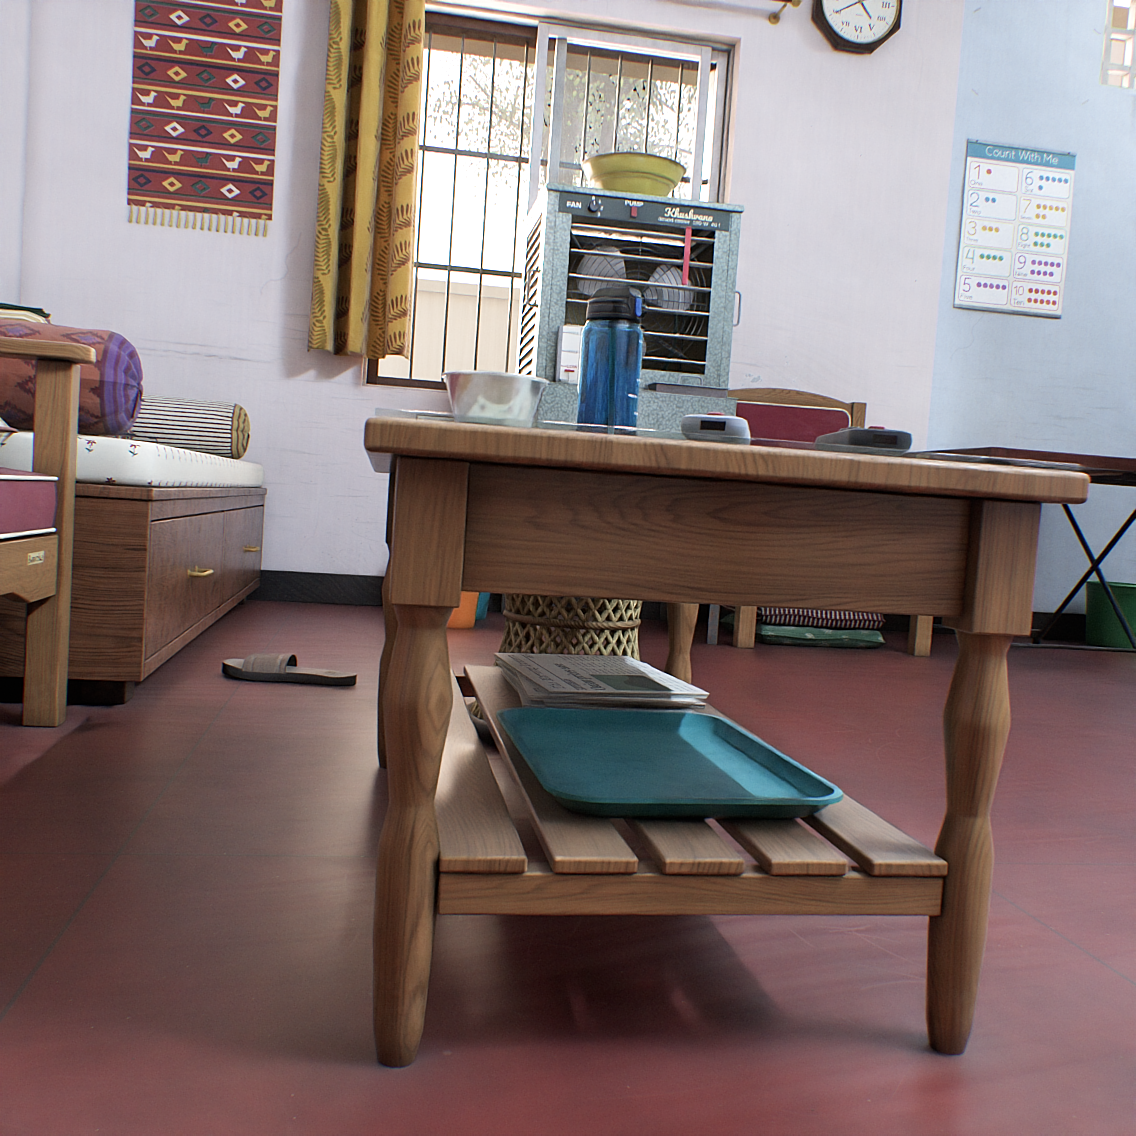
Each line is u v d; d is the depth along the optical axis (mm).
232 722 1771
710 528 763
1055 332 4029
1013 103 3939
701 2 3724
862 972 958
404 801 735
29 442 1749
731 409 3185
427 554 717
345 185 3535
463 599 3196
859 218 3872
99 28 3412
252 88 3496
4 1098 681
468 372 768
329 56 3370
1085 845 1399
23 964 865
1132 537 4140
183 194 3483
